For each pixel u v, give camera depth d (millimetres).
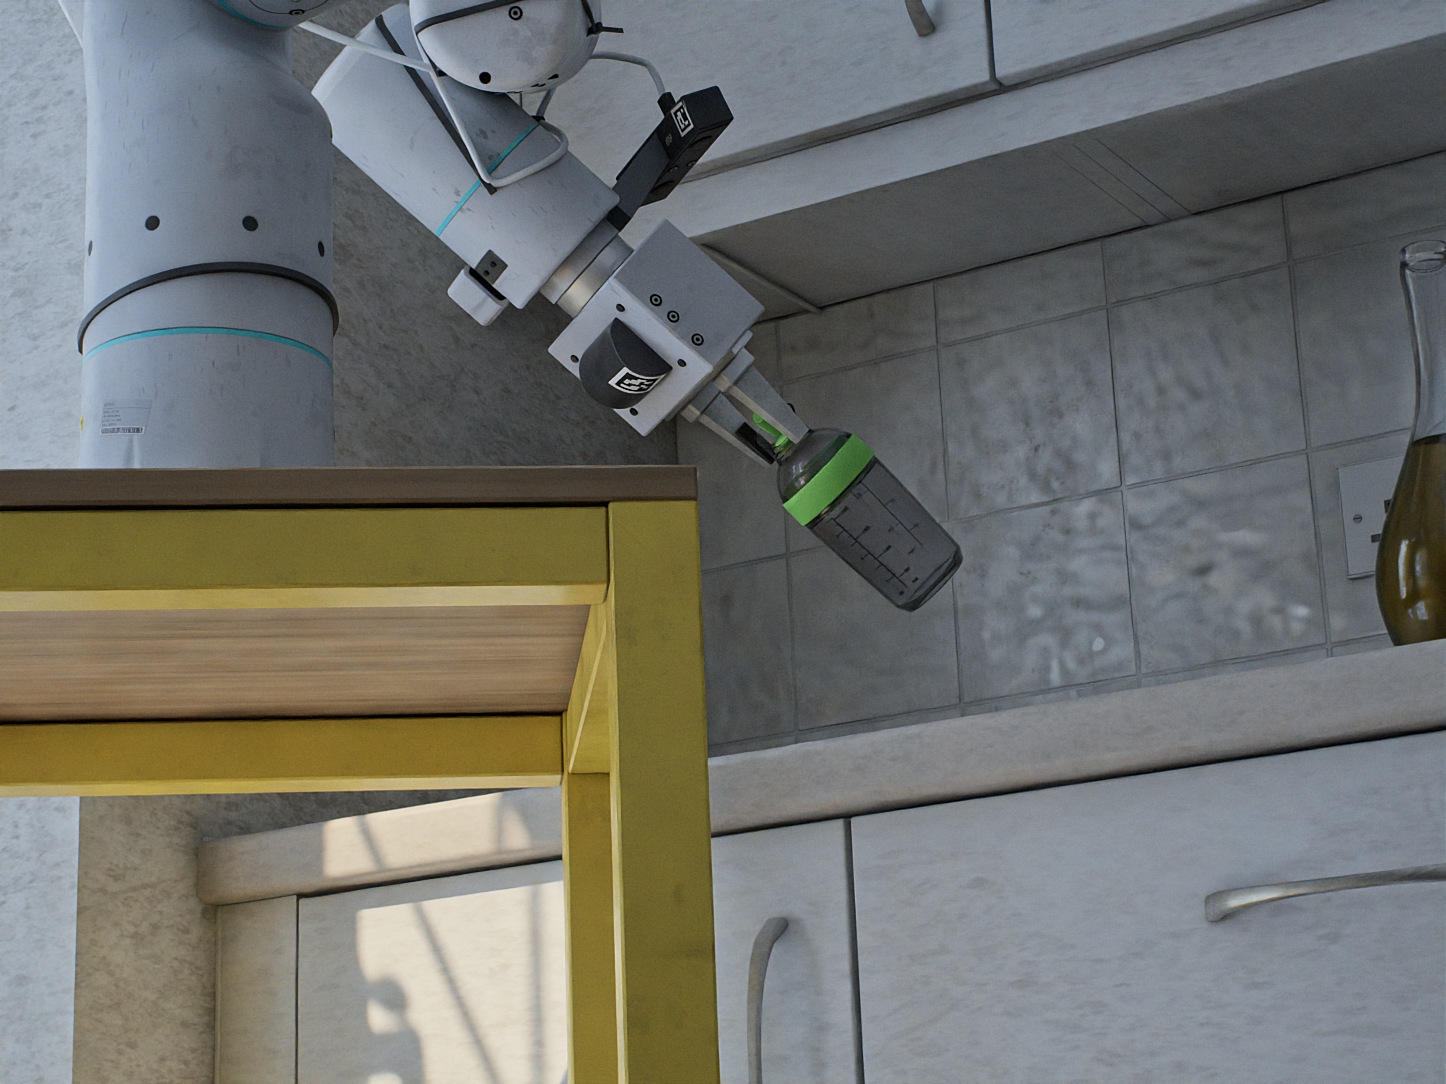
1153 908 1520
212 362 1398
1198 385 2215
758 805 1637
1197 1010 1495
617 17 2191
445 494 1225
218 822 1872
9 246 1910
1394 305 2146
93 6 1483
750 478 2412
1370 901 1460
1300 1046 1462
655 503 1233
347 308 2093
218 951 1846
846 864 1623
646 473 1237
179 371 1395
